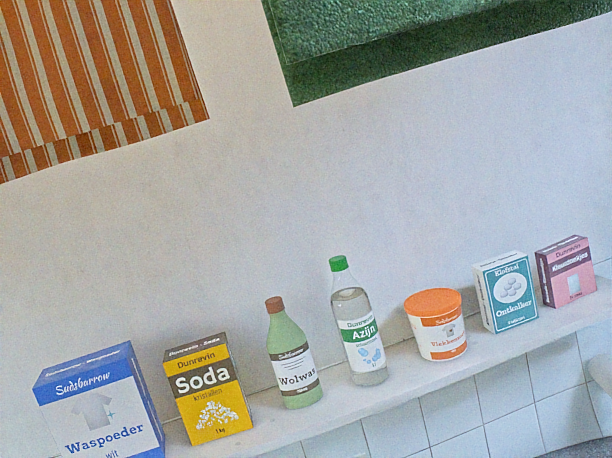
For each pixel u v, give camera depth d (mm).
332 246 1089
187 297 1068
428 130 1084
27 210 1016
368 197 1086
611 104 1124
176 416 1093
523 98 1099
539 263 1043
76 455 930
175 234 1052
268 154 1054
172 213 1046
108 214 1033
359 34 373
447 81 1077
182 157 1036
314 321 1103
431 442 1160
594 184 1141
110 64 577
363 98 1062
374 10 373
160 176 1036
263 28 1026
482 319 1067
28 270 1028
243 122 1042
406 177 1090
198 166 1042
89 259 1039
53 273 1034
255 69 1033
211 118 1034
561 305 1031
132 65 580
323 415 945
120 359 925
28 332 1041
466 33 414
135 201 1036
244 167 1052
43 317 1041
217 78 1027
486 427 1173
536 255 1046
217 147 1042
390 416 1141
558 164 1125
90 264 1040
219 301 1076
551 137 1116
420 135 1083
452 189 1103
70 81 563
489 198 1115
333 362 1117
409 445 1155
